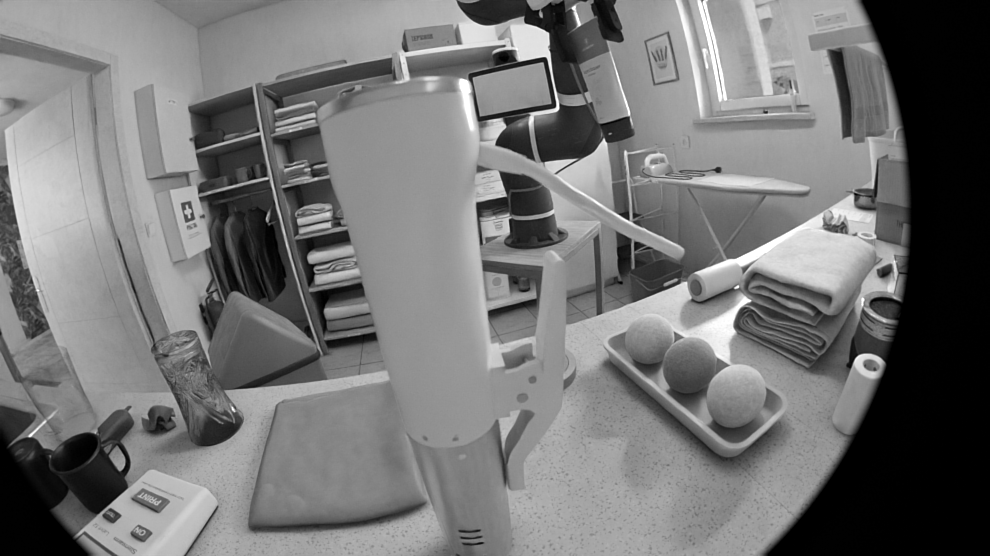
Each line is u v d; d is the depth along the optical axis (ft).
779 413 0.639
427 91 0.405
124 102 4.555
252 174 7.469
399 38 8.034
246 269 7.337
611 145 9.033
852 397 0.452
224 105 7.181
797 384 0.763
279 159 7.411
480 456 0.537
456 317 0.480
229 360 3.089
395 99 0.399
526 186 3.318
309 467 1.055
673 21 5.677
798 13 2.817
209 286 6.175
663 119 6.978
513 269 3.078
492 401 0.552
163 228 5.388
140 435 1.193
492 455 0.557
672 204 7.291
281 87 6.912
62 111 3.942
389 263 0.459
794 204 3.878
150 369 4.829
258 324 3.293
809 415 0.611
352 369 6.721
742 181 4.088
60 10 2.731
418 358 0.485
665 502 0.639
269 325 3.379
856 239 0.883
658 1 5.865
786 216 4.085
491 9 2.229
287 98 7.976
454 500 0.553
